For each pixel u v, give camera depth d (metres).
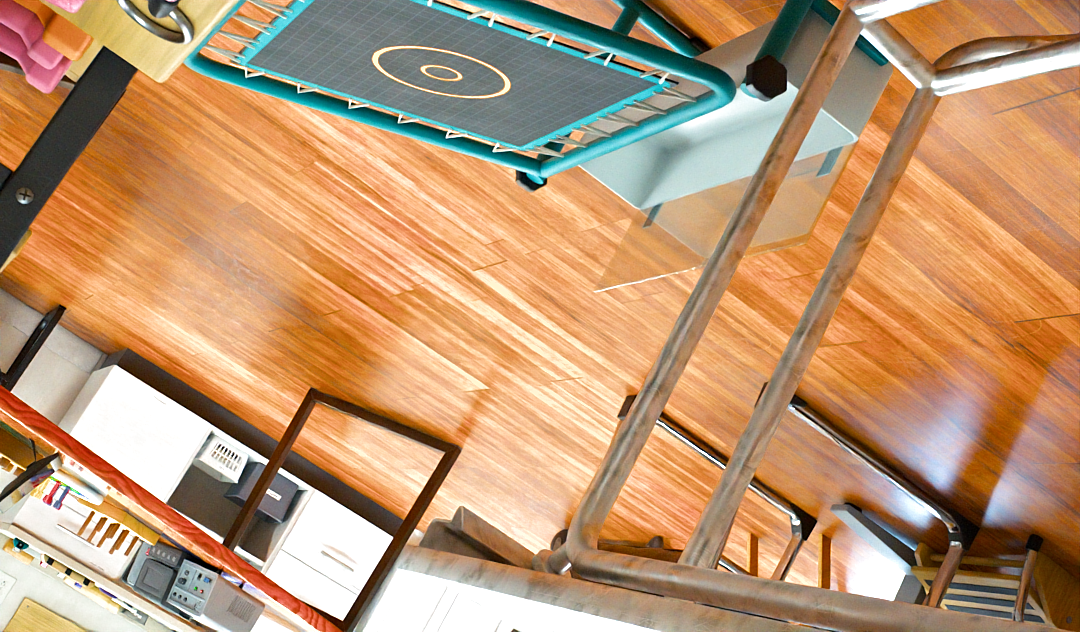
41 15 1.252
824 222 2.517
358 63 1.787
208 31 0.824
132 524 4.414
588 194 2.880
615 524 5.135
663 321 3.268
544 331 3.717
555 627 1.293
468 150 2.033
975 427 2.952
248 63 1.859
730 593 1.100
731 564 3.179
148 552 4.724
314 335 4.875
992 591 3.483
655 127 1.797
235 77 1.911
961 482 3.244
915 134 1.509
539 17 1.538
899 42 1.500
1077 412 2.678
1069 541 3.238
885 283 2.603
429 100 1.875
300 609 4.706
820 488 3.740
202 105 3.492
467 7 2.468
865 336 2.832
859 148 2.259
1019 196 2.162
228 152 3.695
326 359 5.082
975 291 2.472
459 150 2.031
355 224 3.704
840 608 1.001
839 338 2.897
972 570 3.722
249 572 4.459
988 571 3.670
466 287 3.713
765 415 1.414
